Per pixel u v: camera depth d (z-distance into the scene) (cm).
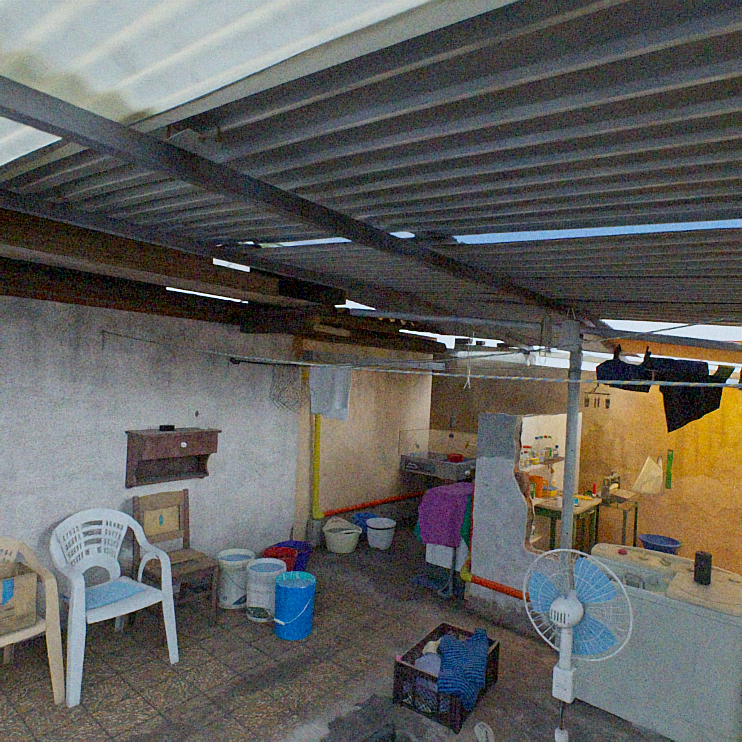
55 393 339.5
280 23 69.8
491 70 80.2
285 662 322.6
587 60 73.0
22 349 324.1
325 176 141.5
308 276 315.4
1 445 317.6
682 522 516.1
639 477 539.2
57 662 275.0
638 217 155.0
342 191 154.4
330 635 358.7
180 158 119.0
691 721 259.5
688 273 198.4
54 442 340.2
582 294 282.4
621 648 188.2
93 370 357.3
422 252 197.0
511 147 107.6
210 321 444.7
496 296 348.4
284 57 79.3
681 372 311.2
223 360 437.8
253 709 276.5
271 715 272.5
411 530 614.2
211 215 218.2
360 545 550.6
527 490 389.0
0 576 281.1
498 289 247.2
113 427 369.3
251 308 430.6
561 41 71.0
